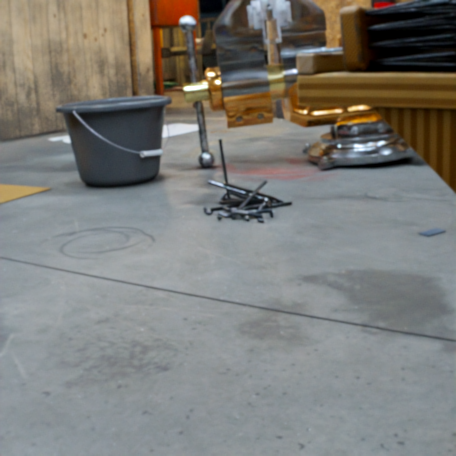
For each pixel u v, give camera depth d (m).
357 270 1.050
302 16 1.893
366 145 1.953
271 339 0.813
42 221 1.491
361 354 0.757
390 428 0.599
